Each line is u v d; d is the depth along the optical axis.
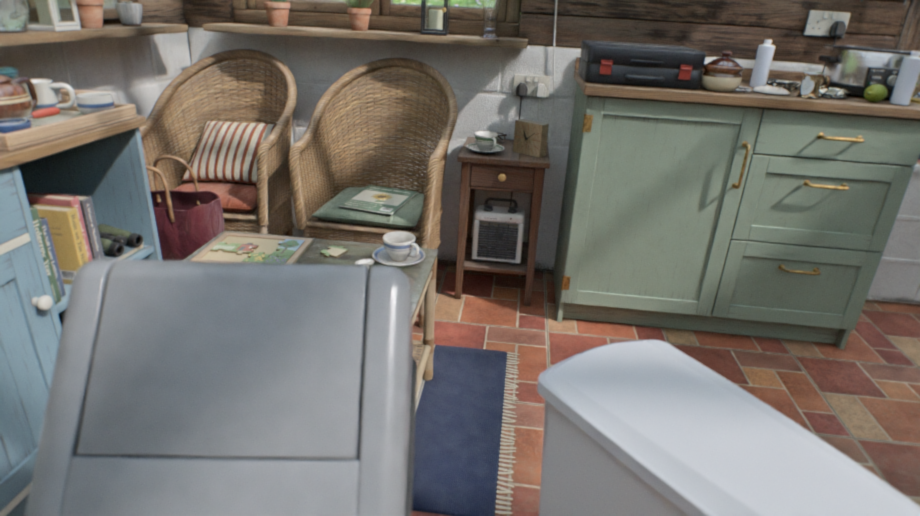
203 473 0.526
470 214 2.530
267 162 2.061
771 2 2.123
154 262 0.591
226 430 0.538
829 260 1.990
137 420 0.535
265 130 2.340
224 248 1.594
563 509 0.869
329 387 0.555
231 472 0.527
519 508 1.390
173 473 0.524
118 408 0.537
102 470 0.521
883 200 1.894
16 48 1.604
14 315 1.202
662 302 2.128
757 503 0.605
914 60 1.724
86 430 0.530
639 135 1.905
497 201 2.560
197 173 2.230
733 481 0.635
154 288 0.572
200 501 0.518
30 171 1.613
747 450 0.680
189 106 2.344
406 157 2.411
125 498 0.515
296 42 2.385
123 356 0.551
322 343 0.567
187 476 0.524
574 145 2.173
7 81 1.265
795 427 0.740
